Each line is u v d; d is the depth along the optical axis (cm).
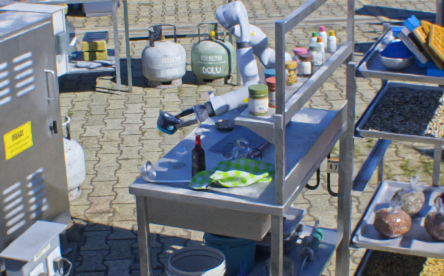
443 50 297.3
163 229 488.4
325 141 358.8
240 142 367.6
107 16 972.2
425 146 591.0
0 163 397.8
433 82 293.9
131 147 603.6
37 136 421.1
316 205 510.8
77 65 708.3
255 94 305.3
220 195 321.8
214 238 376.5
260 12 968.7
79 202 523.1
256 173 339.0
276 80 295.4
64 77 761.9
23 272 286.4
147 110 673.8
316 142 345.3
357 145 594.3
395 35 330.0
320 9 976.2
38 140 422.3
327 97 691.8
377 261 358.1
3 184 401.9
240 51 341.7
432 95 342.5
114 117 661.3
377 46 329.7
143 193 330.6
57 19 430.2
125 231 486.7
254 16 951.2
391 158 572.6
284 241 412.5
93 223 496.6
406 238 331.9
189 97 700.0
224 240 374.5
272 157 354.0
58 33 429.9
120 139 618.4
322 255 399.0
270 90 313.2
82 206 517.8
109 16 971.8
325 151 359.1
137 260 455.4
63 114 671.1
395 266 352.3
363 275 346.7
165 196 327.4
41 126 423.0
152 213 337.7
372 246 324.4
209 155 357.8
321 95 696.8
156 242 473.7
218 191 325.1
